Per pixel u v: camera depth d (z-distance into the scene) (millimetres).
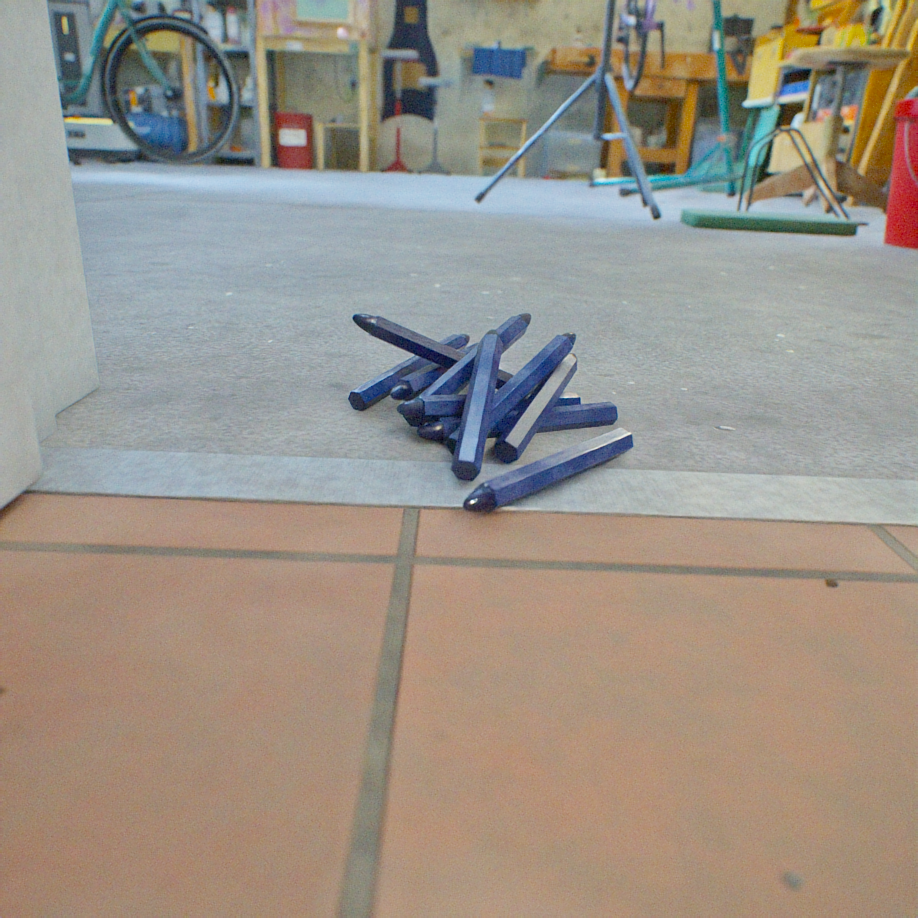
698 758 196
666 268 1128
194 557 281
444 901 156
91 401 443
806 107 4064
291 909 153
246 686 215
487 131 5990
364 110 5324
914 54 3286
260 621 245
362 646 235
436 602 259
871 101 3468
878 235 1927
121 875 158
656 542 308
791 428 451
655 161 5557
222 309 707
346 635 240
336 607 254
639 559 294
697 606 264
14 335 296
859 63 2816
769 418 468
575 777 188
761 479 370
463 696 215
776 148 4090
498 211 2165
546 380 424
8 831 167
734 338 684
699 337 681
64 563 273
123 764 186
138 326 627
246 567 276
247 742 195
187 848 165
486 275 982
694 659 236
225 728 199
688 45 5773
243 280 864
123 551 283
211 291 791
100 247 1077
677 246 1443
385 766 189
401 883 159
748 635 249
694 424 451
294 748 194
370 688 216
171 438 393
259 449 384
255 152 5885
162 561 277
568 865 165
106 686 212
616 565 289
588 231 1670
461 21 5711
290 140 5424
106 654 226
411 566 281
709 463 392
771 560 298
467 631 244
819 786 189
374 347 594
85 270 883
